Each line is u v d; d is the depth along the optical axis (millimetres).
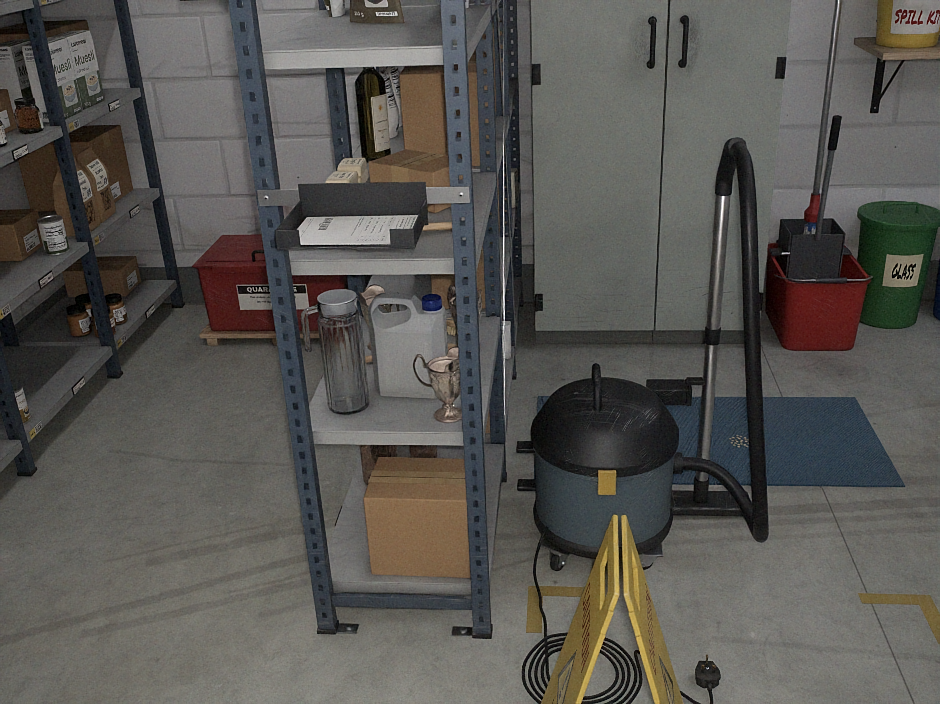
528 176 3638
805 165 3533
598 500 2195
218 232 3844
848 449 2771
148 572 2405
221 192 3769
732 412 2988
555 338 3483
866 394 3068
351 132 3620
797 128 3480
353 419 2026
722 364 3297
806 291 3252
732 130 3047
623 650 2086
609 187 3161
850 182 3546
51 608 2297
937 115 3417
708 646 2095
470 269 1764
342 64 1652
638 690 1982
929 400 3017
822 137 3316
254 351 3544
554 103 3057
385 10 1902
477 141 2341
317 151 3663
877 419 2927
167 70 3577
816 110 3445
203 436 3001
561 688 1622
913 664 2023
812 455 2750
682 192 3148
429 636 2158
